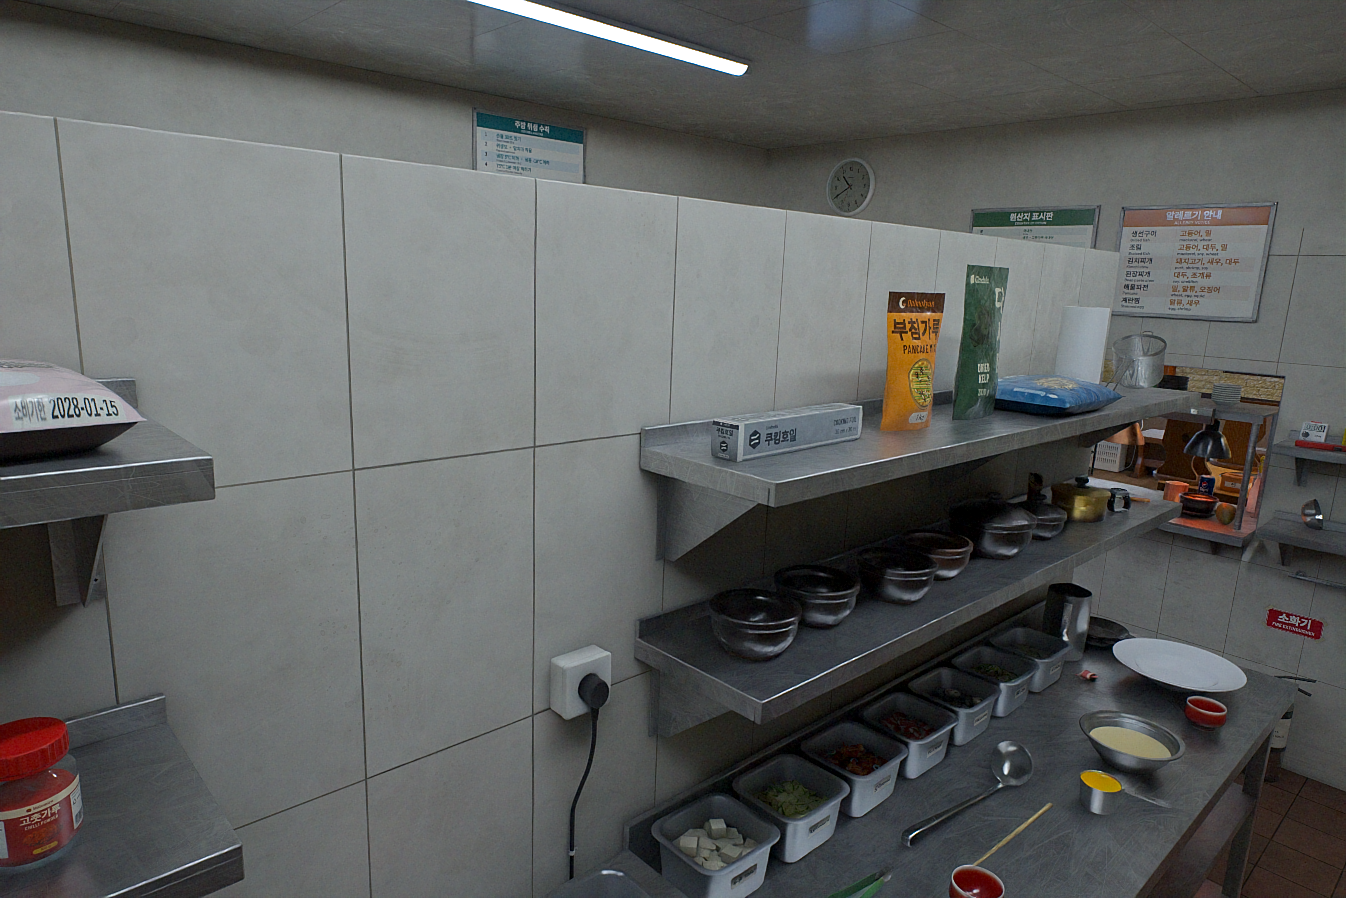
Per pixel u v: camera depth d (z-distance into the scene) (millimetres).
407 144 3450
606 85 3390
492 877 1224
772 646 1243
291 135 3146
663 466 1235
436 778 1126
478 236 1026
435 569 1068
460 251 1014
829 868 1437
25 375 590
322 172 890
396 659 1053
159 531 845
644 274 1216
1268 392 7912
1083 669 2234
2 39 2549
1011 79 3039
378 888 1095
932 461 1340
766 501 1094
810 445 1301
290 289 889
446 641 1098
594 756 1322
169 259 809
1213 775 1762
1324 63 2680
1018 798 1656
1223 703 2076
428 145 3511
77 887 639
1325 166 3042
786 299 1441
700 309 1305
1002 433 1507
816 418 1300
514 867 1249
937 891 1393
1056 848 1512
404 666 1063
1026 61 2792
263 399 890
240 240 848
